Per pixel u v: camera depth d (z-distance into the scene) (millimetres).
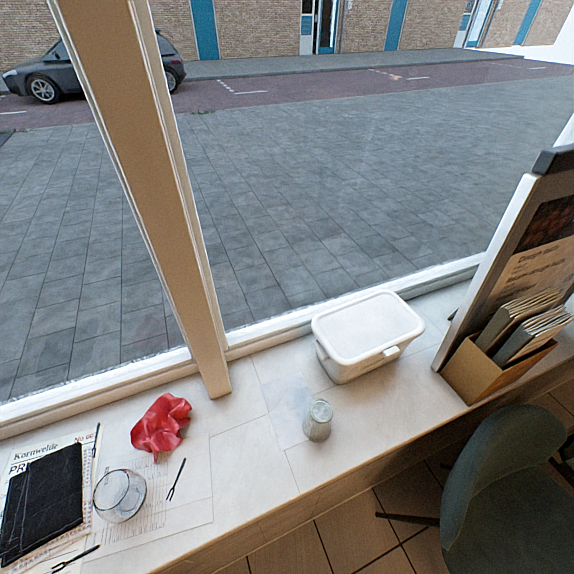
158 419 736
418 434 731
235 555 1072
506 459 916
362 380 837
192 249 463
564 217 608
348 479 928
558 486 919
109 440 724
